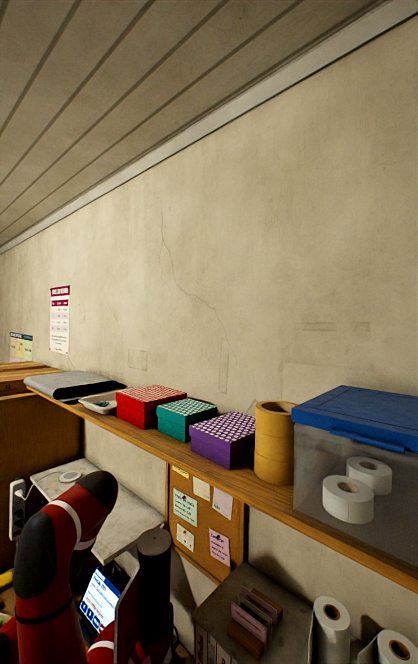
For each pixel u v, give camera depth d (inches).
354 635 25.28
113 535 38.59
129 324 49.67
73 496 24.01
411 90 22.88
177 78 30.56
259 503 19.19
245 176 33.60
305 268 28.61
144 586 25.91
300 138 29.09
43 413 55.56
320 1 23.04
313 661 23.25
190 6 23.57
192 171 39.57
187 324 39.93
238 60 28.34
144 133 39.58
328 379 27.00
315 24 24.81
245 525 32.87
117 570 51.49
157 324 44.44
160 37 26.19
